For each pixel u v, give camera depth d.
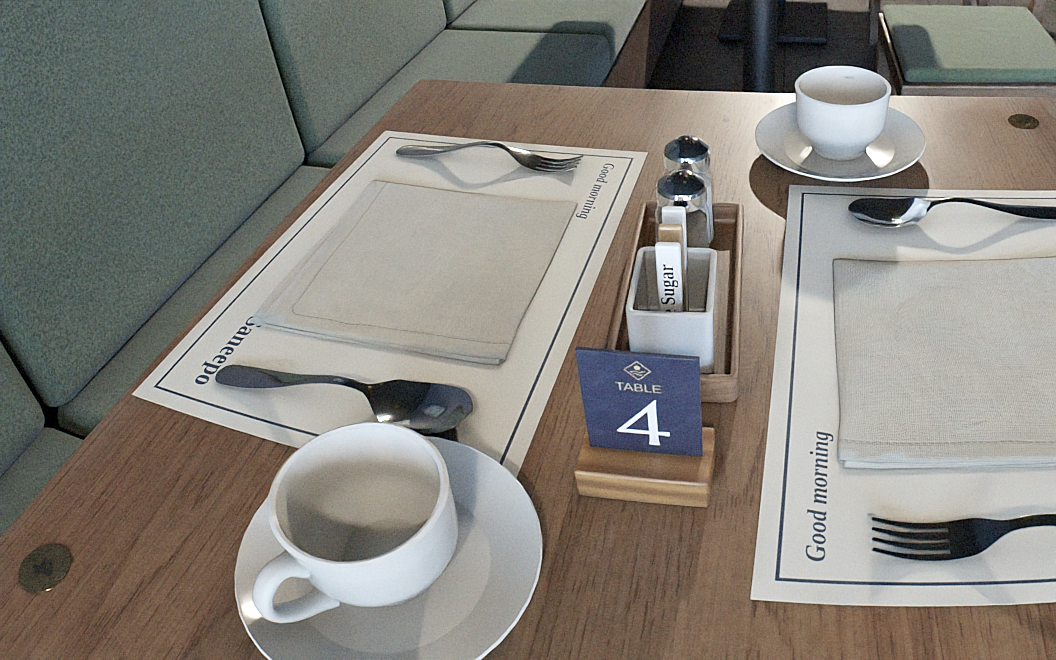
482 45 1.711
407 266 0.554
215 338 0.460
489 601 0.301
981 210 0.626
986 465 0.385
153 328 0.817
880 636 0.294
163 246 0.867
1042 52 1.640
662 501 0.369
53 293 0.680
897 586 0.318
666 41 2.953
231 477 0.357
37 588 0.261
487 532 0.341
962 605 0.305
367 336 0.478
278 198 1.121
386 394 0.422
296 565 0.261
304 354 0.458
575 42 1.728
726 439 0.414
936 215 0.622
